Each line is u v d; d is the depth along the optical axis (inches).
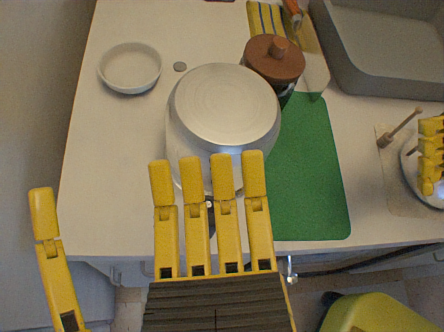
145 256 15.61
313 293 50.81
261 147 13.47
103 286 37.06
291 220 17.18
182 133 13.17
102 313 35.65
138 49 19.93
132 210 16.31
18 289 14.69
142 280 34.40
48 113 19.28
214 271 29.28
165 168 7.75
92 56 20.36
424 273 55.06
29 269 16.19
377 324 35.51
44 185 18.85
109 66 19.46
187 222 7.79
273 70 16.41
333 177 18.78
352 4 26.56
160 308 6.05
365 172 19.52
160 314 5.89
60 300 5.91
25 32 15.07
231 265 7.46
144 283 38.03
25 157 16.00
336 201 18.10
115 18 22.26
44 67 18.13
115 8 22.75
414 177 18.26
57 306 5.82
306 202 17.79
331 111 21.28
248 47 16.90
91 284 30.89
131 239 15.66
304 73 21.84
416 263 45.31
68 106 23.51
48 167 19.55
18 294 14.64
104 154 17.43
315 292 50.93
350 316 35.68
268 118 13.63
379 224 18.06
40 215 6.36
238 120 13.40
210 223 11.89
